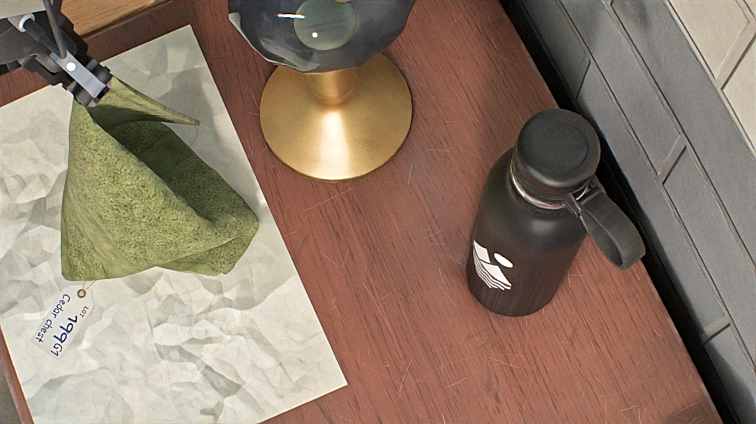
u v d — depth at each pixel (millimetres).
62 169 882
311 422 815
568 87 959
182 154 867
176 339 836
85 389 824
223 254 840
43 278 852
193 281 851
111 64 911
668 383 820
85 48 659
